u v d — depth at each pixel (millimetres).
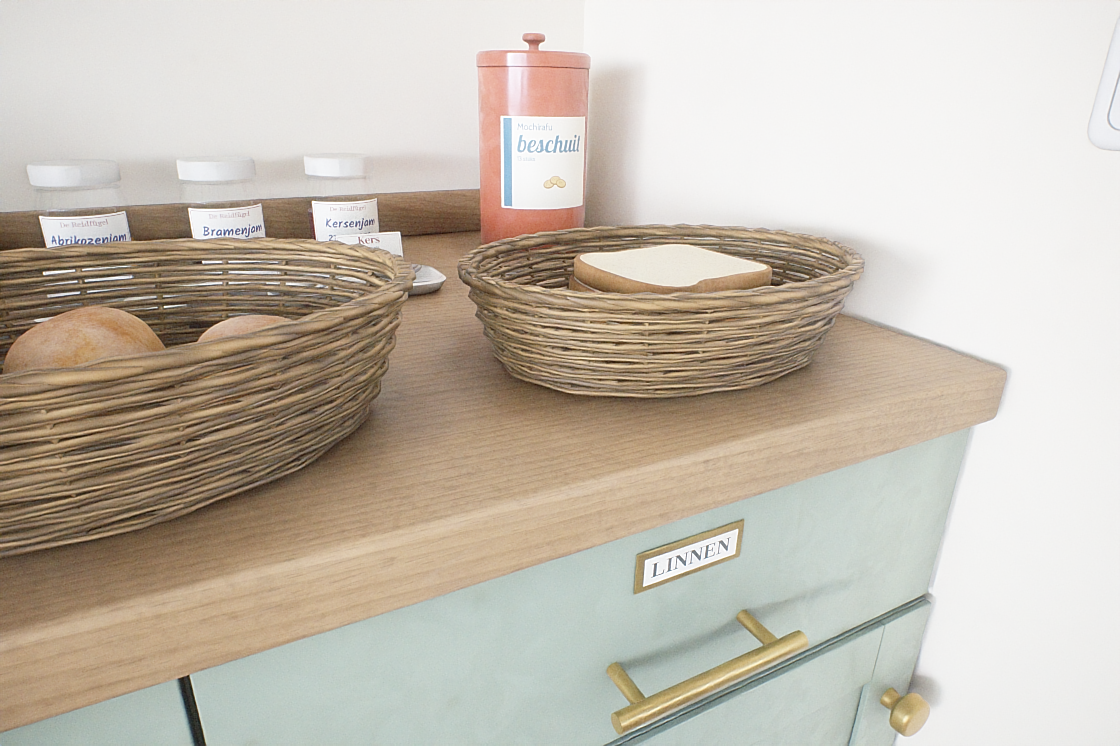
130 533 271
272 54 713
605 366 381
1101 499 431
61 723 250
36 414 226
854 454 403
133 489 259
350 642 298
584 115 719
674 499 343
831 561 458
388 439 349
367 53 755
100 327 336
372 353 322
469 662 335
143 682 244
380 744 326
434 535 282
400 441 347
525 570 332
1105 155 400
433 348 472
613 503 324
